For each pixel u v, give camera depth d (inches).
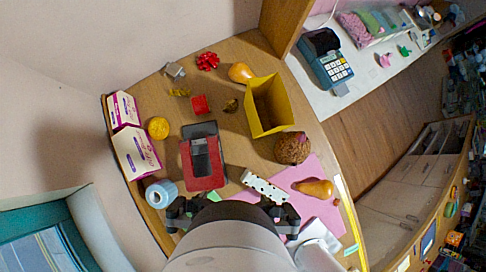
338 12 24.05
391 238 24.53
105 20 9.78
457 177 18.95
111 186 14.83
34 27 4.73
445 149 33.44
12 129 4.62
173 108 20.42
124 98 17.53
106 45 12.30
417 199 27.67
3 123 3.80
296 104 20.66
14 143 4.63
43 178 6.70
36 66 7.40
